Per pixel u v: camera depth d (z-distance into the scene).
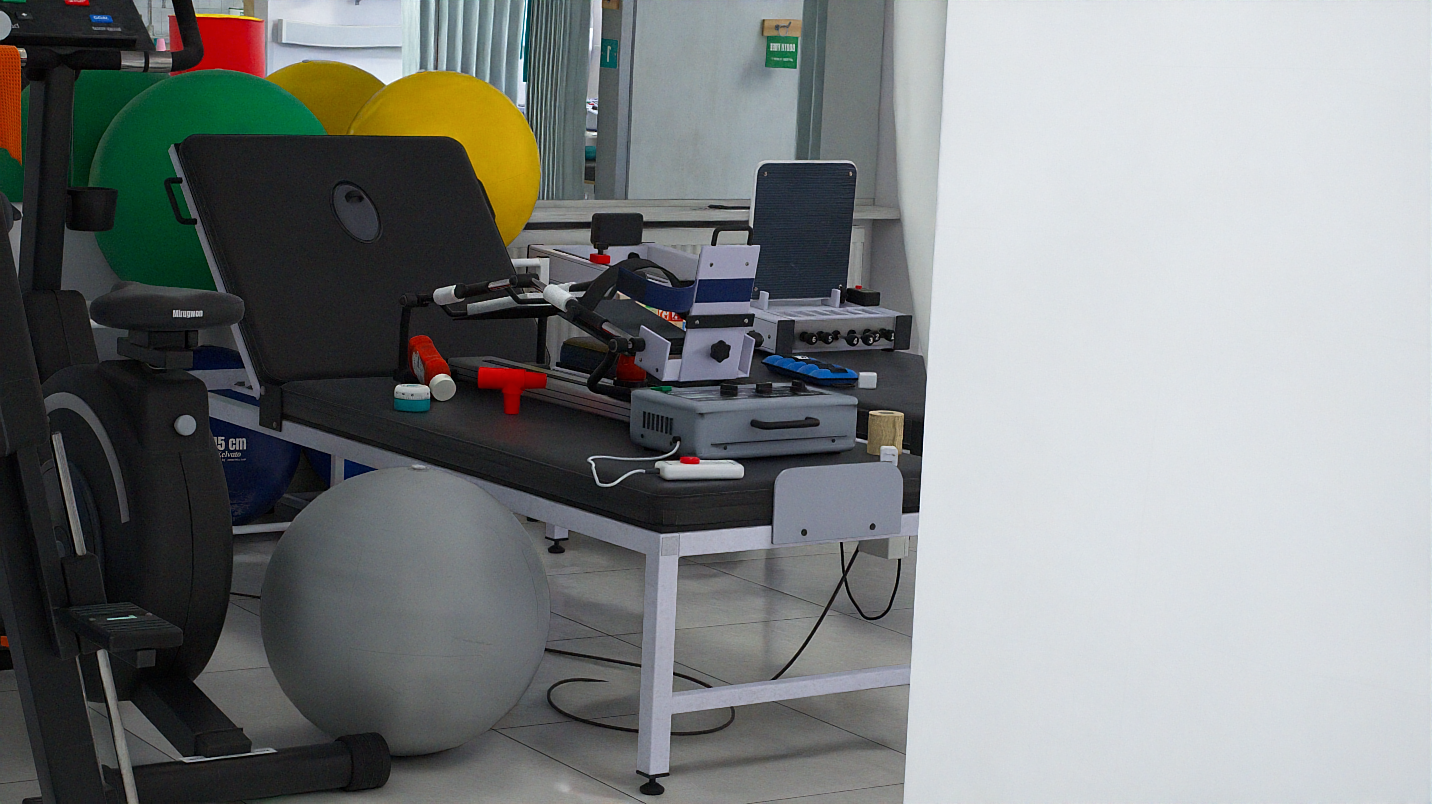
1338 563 0.767
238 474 6.886
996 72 0.880
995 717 0.892
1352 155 0.758
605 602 6.489
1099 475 0.847
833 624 6.368
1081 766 0.858
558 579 6.719
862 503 5.112
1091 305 0.847
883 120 8.530
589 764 5.125
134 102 6.870
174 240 6.728
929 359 0.913
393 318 6.259
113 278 7.206
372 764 4.862
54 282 5.302
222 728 4.800
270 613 5.000
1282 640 0.786
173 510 4.826
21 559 3.638
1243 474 0.796
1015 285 0.876
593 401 5.615
